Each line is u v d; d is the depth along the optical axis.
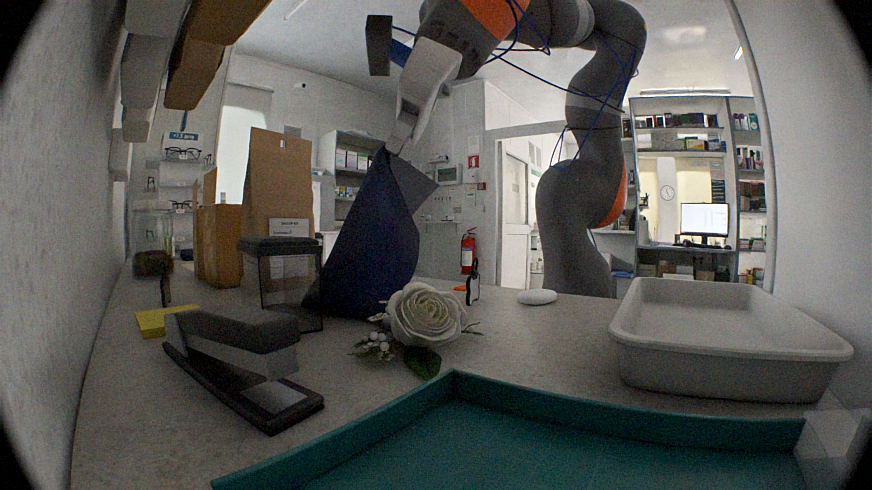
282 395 0.137
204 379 0.140
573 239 0.672
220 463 0.089
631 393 0.151
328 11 2.003
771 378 0.099
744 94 2.356
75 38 0.063
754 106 1.566
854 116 0.082
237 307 0.153
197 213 0.476
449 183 3.671
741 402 0.112
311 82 3.102
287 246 0.245
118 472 0.059
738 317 0.246
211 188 0.419
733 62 1.876
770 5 0.158
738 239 1.693
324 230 2.976
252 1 0.131
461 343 0.250
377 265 0.316
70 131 0.101
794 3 0.107
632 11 0.462
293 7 1.844
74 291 0.129
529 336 0.264
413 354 0.224
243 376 0.152
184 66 0.180
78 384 0.099
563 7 0.405
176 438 0.094
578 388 0.166
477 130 3.506
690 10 1.466
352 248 0.319
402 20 2.235
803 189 0.204
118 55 0.195
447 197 3.810
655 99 2.023
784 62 0.182
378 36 0.321
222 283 0.422
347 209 3.662
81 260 0.157
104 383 0.111
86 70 0.101
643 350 0.147
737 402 0.113
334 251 0.330
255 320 0.126
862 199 0.091
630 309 0.219
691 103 1.912
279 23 2.043
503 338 0.261
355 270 0.309
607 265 0.697
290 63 2.784
